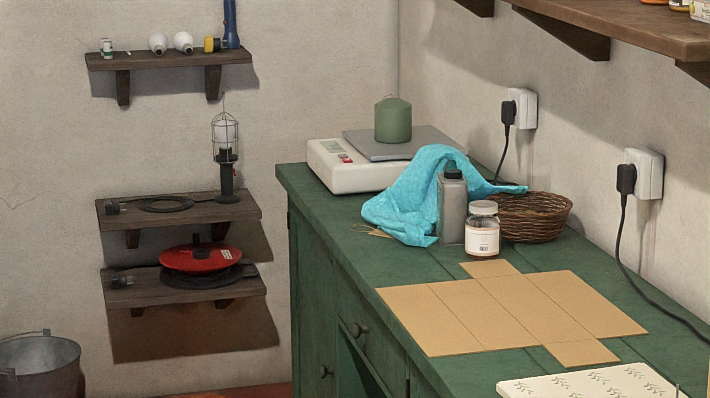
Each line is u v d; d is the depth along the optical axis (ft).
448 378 6.373
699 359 6.566
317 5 12.563
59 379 11.859
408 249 8.362
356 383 9.213
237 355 13.346
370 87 12.920
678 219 7.394
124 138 12.446
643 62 7.666
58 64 12.109
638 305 7.325
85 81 12.212
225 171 12.273
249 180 12.869
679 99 7.268
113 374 13.070
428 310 7.259
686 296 7.374
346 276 8.665
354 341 8.581
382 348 7.844
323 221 8.991
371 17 12.730
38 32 11.988
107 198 12.537
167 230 12.798
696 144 7.118
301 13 12.545
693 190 7.192
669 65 7.352
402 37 12.682
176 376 13.243
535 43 9.310
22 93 12.098
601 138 8.335
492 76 10.248
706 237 7.090
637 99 7.783
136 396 13.195
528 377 6.373
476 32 10.545
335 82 12.817
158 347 13.110
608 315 7.152
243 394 13.261
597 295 7.463
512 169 9.969
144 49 12.269
